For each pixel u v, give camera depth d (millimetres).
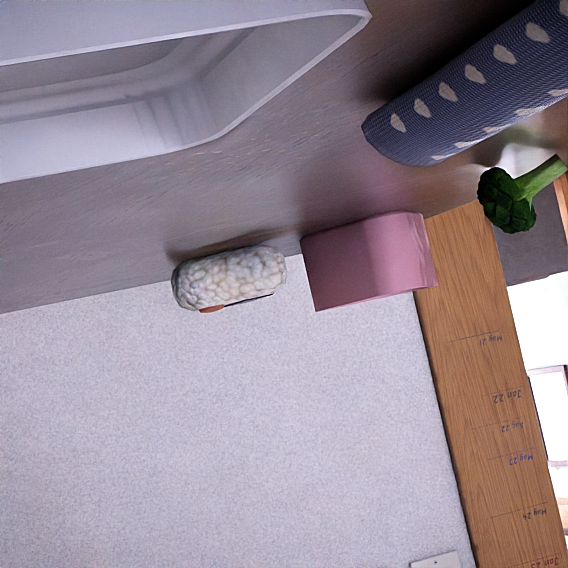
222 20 284
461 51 507
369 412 2272
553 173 917
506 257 6664
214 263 1095
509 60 461
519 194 913
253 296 1102
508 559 2298
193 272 1094
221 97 395
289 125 583
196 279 1093
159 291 2199
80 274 1034
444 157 565
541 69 458
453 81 496
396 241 1081
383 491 2265
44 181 587
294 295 2258
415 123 537
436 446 2297
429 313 2304
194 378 2200
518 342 2342
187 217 827
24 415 2124
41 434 2128
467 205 2342
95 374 2159
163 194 706
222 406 2208
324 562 2227
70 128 409
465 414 2304
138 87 411
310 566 2220
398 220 1084
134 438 2166
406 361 2298
